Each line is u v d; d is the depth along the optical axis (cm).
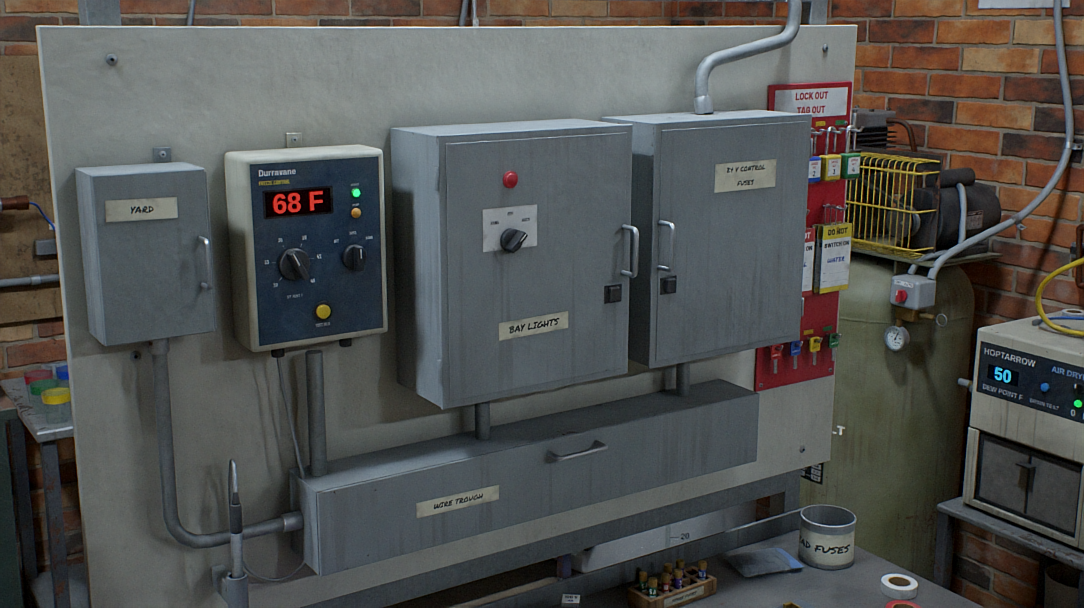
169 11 349.7
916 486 327.9
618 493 193.3
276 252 156.4
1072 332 285.6
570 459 186.5
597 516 205.8
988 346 292.6
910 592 205.6
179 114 153.6
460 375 167.2
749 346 197.5
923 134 359.8
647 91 194.1
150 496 161.3
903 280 307.7
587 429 188.4
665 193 181.2
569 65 184.8
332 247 160.6
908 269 321.9
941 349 320.8
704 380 213.6
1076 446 276.2
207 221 149.8
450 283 163.4
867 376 321.4
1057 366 277.6
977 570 363.1
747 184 190.0
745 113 197.1
